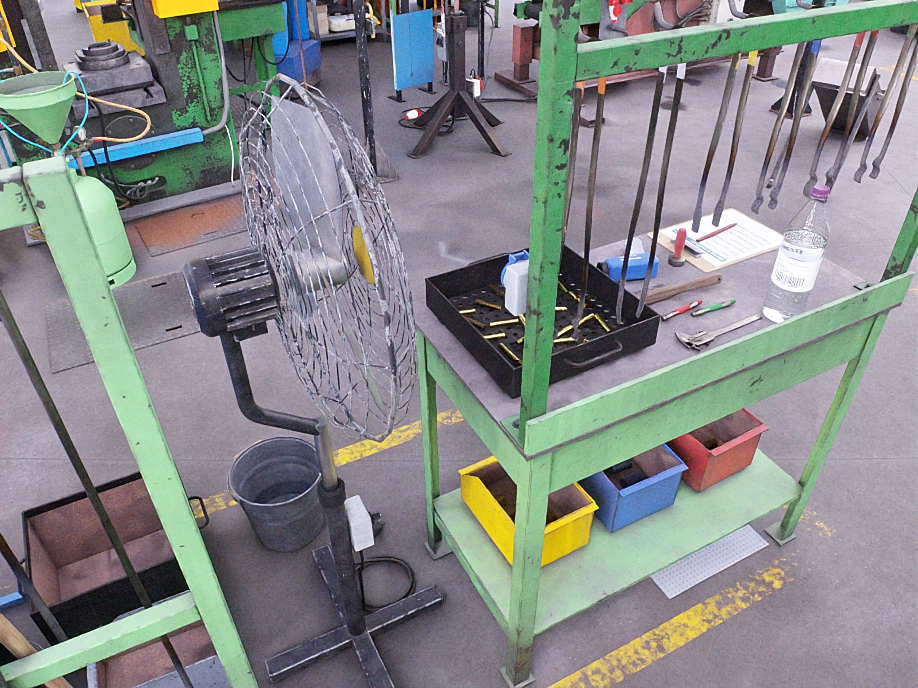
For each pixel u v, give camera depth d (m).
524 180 4.265
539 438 1.264
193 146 4.034
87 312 0.757
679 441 2.050
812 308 1.635
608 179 4.264
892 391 2.716
